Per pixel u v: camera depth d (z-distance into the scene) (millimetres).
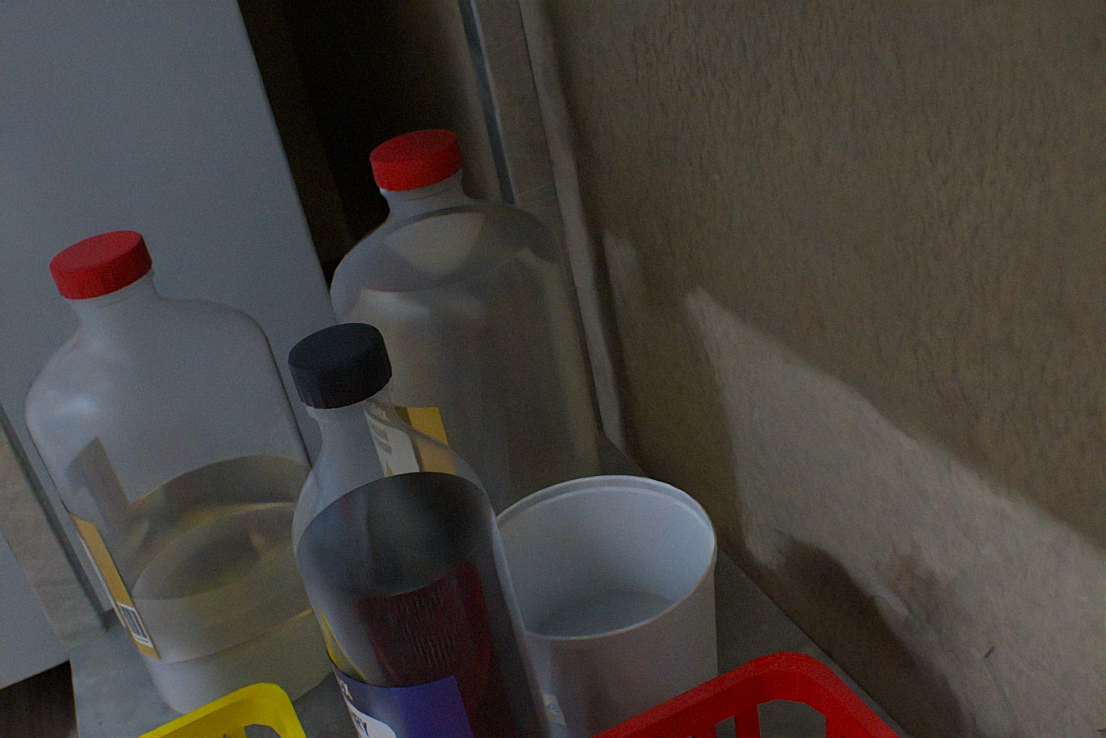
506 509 629
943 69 429
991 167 424
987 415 480
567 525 648
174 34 803
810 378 607
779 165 559
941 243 467
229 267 884
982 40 405
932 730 625
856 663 685
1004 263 437
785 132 543
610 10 667
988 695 559
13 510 728
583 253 855
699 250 674
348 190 1654
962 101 426
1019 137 406
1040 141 397
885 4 445
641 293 780
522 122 747
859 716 444
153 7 791
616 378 889
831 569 667
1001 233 432
